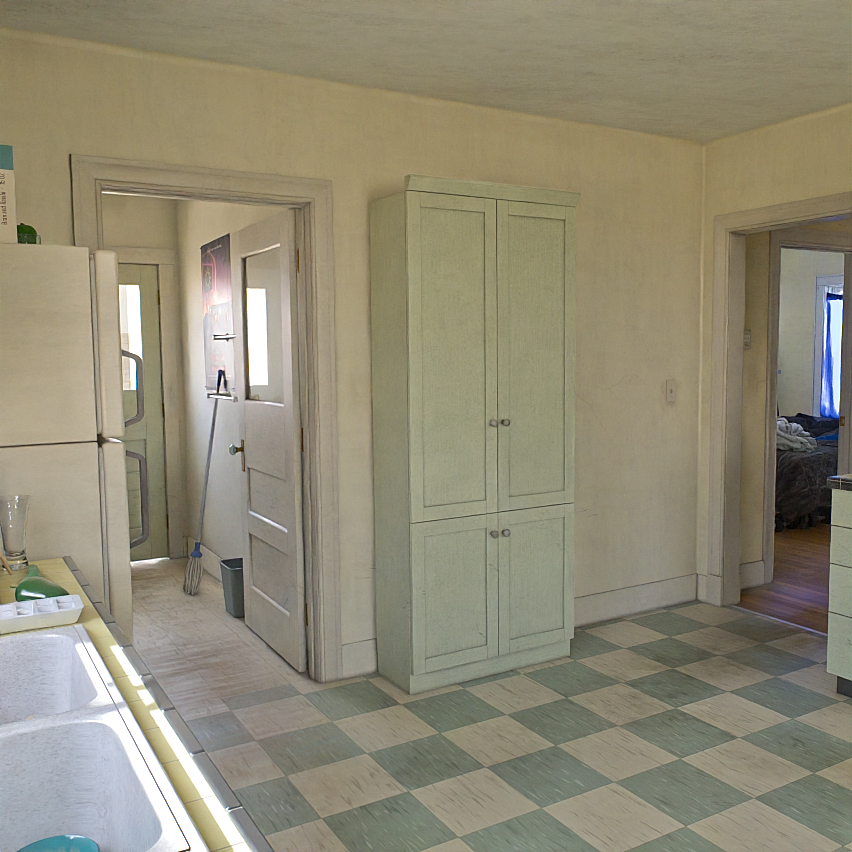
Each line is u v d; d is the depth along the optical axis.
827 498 6.567
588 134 4.181
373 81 3.467
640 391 4.478
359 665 3.711
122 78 3.069
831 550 3.379
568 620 3.871
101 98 3.038
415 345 3.364
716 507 4.632
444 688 3.564
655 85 3.561
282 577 3.898
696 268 4.627
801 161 4.088
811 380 8.509
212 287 5.132
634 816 2.568
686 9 2.770
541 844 2.427
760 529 5.051
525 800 2.666
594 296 4.272
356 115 3.545
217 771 1.014
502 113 3.910
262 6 2.708
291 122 3.403
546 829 2.503
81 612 1.664
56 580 1.905
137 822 0.995
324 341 3.526
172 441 5.829
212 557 5.402
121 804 1.077
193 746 1.079
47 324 2.107
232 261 4.783
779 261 4.955
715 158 4.530
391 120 3.629
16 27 2.858
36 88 2.930
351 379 3.616
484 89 3.589
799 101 3.814
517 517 3.681
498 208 3.520
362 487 3.679
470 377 3.517
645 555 4.579
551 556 3.804
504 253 3.551
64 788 1.136
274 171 3.381
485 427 3.568
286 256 3.598
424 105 3.705
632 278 4.394
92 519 2.193
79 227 3.012
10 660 1.471
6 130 2.892
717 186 4.528
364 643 3.721
